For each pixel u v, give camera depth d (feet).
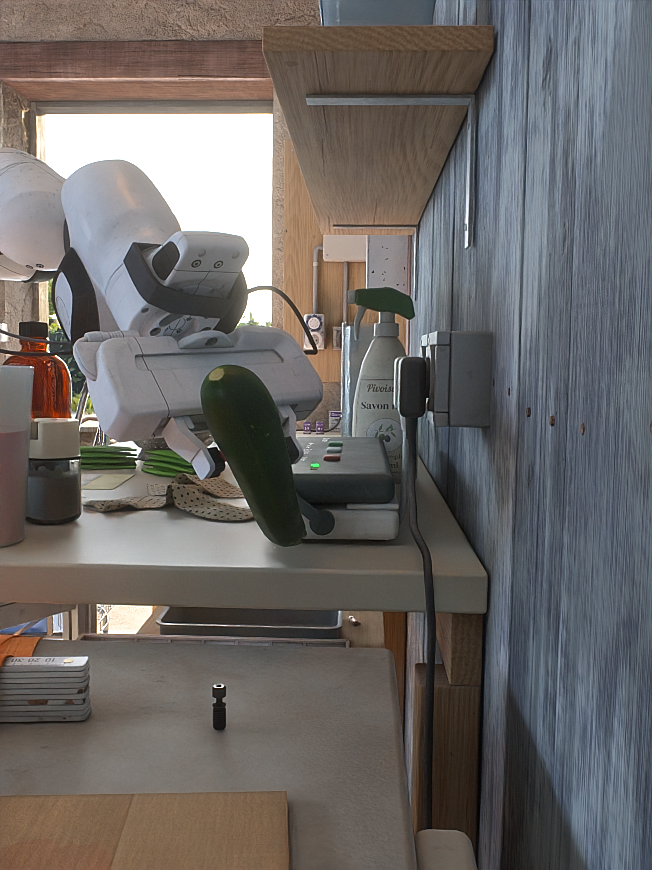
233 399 1.883
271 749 1.532
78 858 1.164
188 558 2.418
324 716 1.676
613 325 1.219
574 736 1.398
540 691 1.681
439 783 2.420
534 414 1.782
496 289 2.282
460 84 2.614
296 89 2.684
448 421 2.378
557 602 1.551
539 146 1.768
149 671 1.902
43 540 2.625
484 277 2.537
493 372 2.314
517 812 1.893
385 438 3.838
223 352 2.231
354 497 2.572
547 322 1.670
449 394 2.369
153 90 10.508
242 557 2.438
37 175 2.995
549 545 1.624
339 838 1.251
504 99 2.192
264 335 2.319
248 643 3.648
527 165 1.895
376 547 2.584
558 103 1.599
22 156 3.126
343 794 1.377
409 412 2.449
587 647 1.329
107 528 2.817
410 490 2.454
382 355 3.832
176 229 2.346
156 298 2.138
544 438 1.682
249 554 2.475
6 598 2.355
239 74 9.996
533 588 1.765
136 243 2.172
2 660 1.618
